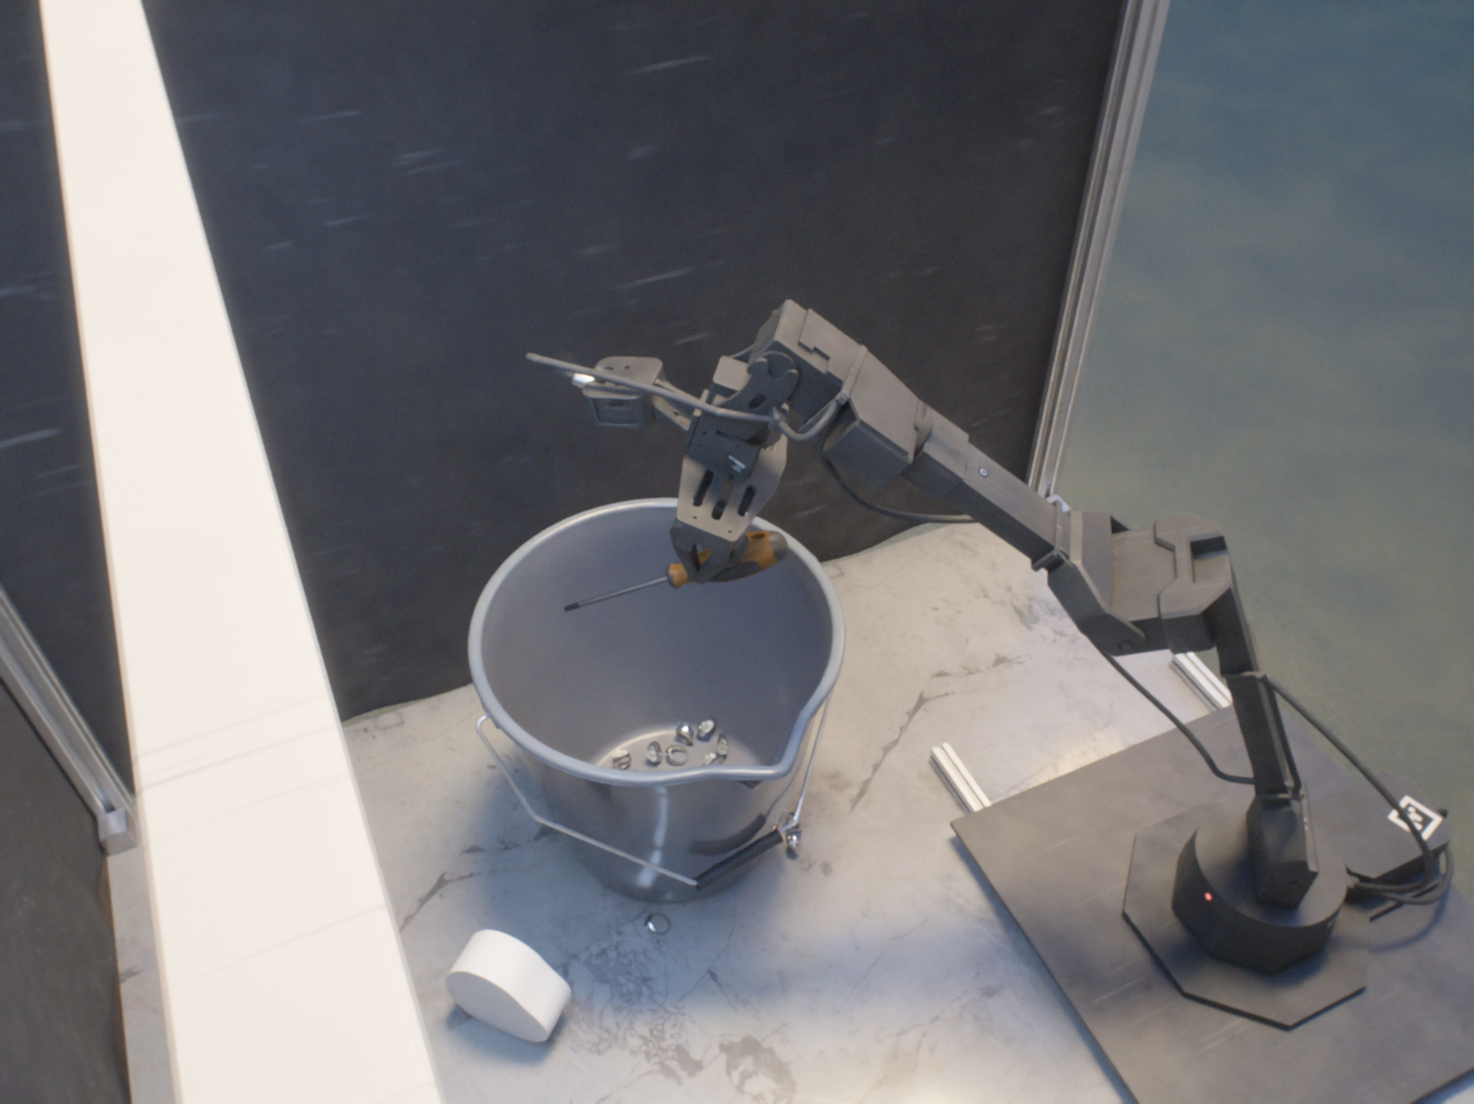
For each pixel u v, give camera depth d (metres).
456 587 1.221
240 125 0.860
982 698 1.300
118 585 0.256
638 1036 1.042
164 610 0.251
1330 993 1.028
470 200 0.967
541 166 0.971
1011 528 0.809
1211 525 0.837
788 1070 1.021
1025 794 1.182
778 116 1.035
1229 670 0.861
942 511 1.487
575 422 1.152
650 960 1.091
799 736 0.925
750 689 1.207
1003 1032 1.043
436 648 1.261
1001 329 1.317
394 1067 0.184
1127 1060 0.999
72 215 0.366
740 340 1.177
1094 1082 1.012
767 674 1.178
